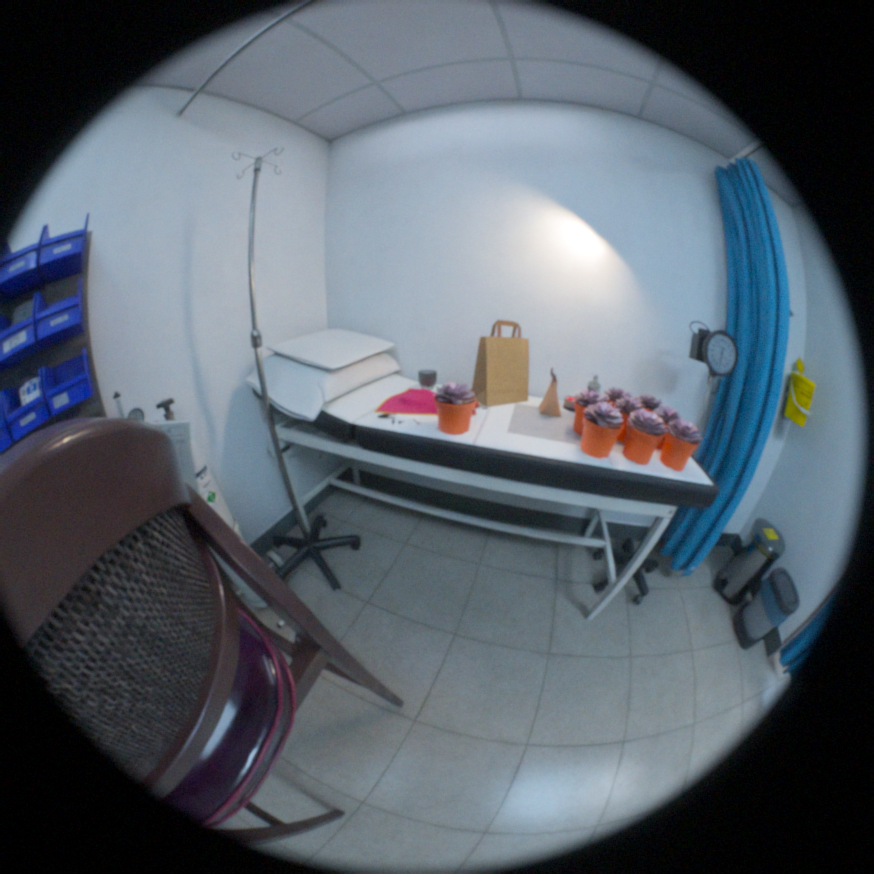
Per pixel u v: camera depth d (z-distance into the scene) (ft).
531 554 3.810
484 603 3.076
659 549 3.228
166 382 2.054
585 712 1.281
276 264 3.068
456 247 3.102
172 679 0.209
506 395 3.116
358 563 3.792
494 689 1.893
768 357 0.936
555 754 0.890
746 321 1.186
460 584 3.415
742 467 1.516
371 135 2.479
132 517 0.197
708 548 1.936
